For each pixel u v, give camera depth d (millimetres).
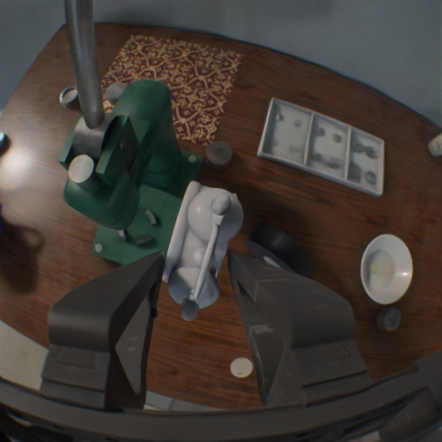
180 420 51
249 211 386
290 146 412
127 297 82
